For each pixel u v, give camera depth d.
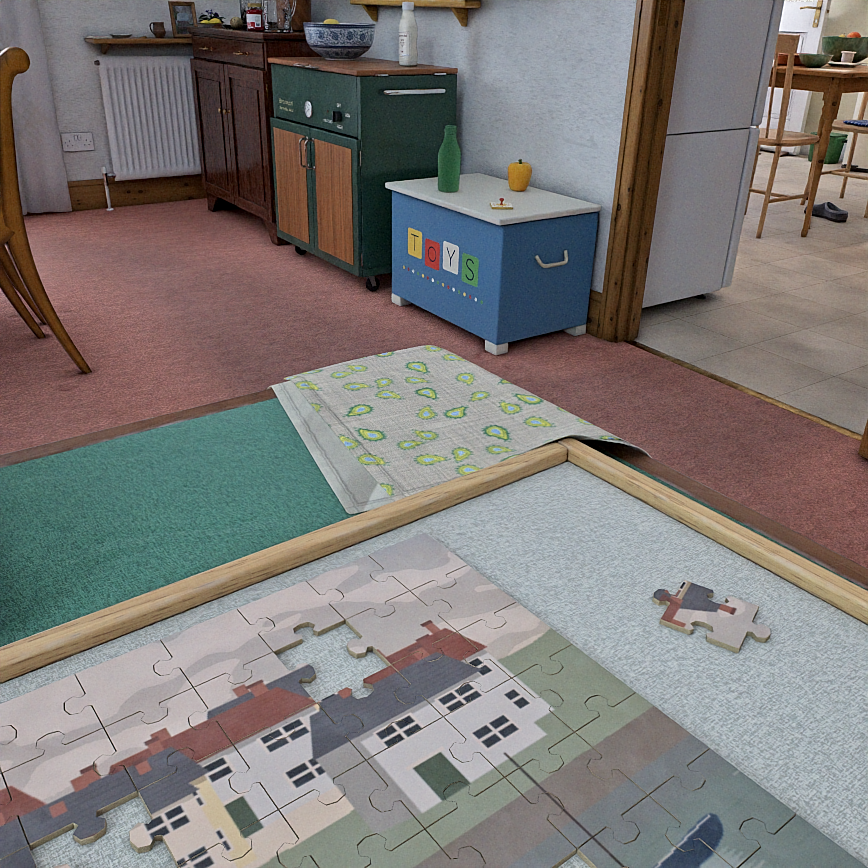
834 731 0.368
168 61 4.200
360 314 2.962
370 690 0.383
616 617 0.433
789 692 0.388
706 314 3.050
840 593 0.440
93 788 0.329
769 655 0.410
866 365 2.642
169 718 0.362
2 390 2.326
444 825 0.318
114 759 0.342
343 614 0.426
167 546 0.497
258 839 0.311
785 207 4.768
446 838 0.313
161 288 3.174
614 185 2.611
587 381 2.477
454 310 2.768
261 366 2.521
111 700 0.370
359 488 0.559
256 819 0.318
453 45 3.092
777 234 4.181
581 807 0.326
